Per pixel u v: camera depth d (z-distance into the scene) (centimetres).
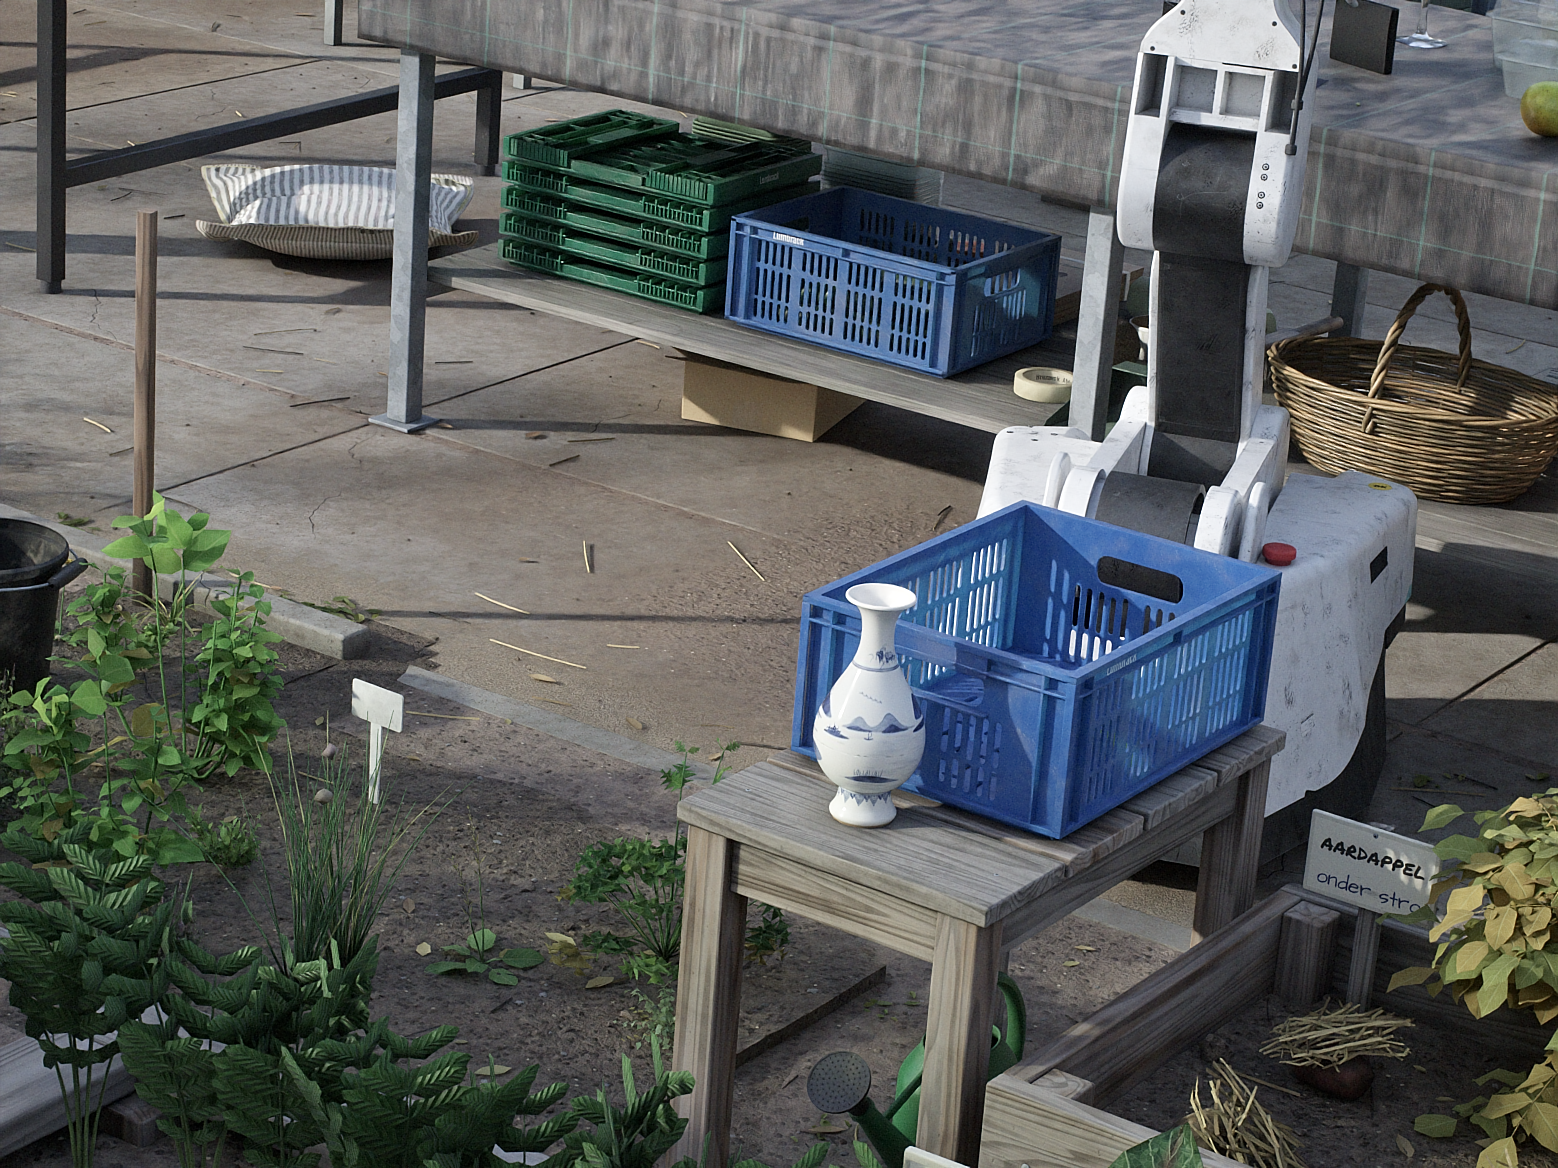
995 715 342.3
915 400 534.4
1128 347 549.0
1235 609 361.3
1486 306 701.5
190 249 675.9
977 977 331.7
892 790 351.2
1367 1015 354.0
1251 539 432.8
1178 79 439.6
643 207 567.5
